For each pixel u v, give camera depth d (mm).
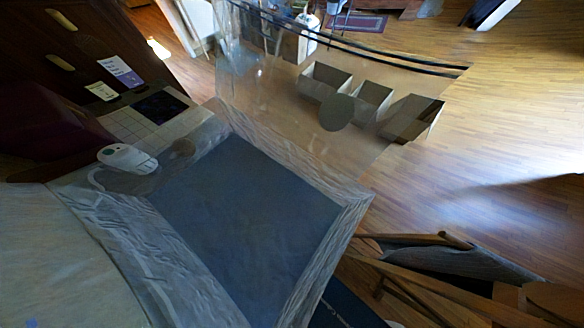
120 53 636
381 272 678
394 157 1488
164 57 2342
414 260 588
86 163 431
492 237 1170
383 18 2712
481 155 1473
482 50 2150
